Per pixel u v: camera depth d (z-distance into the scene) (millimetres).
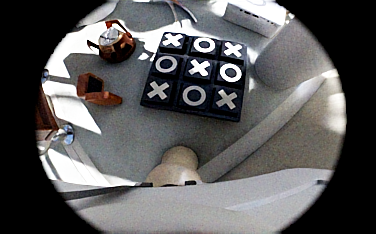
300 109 260
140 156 248
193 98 215
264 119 259
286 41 154
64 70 264
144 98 215
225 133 254
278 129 257
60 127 244
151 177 124
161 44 224
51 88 261
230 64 222
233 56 223
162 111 257
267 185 51
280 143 210
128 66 265
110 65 265
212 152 251
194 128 254
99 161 246
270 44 201
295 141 181
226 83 225
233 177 217
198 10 282
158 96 215
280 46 170
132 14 280
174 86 238
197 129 254
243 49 225
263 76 250
